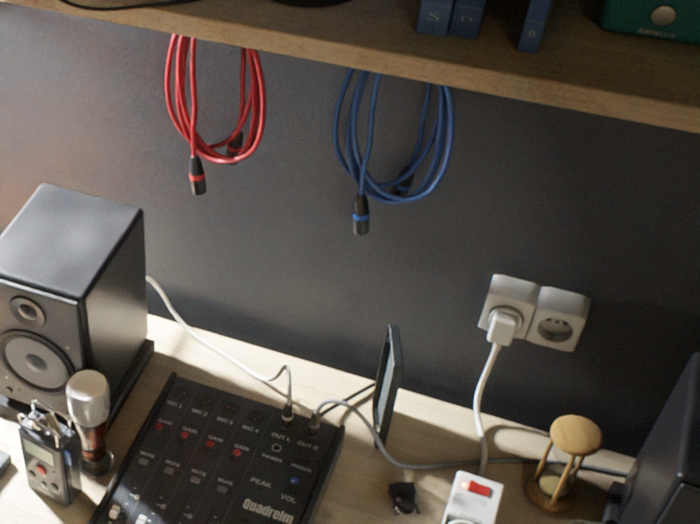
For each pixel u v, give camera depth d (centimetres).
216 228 141.4
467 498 123.2
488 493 123.2
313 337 147.6
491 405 141.1
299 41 88.3
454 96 111.9
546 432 133.5
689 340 119.8
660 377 125.2
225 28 90.7
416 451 133.0
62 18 128.5
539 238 119.4
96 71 131.9
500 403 140.0
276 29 88.9
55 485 128.1
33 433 124.2
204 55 122.8
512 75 81.9
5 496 133.0
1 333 130.2
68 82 135.3
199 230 143.1
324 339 146.8
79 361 126.8
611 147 107.9
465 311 131.8
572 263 119.7
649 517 103.6
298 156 126.8
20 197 155.2
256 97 117.7
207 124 129.7
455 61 83.6
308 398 140.2
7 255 125.3
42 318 123.7
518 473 129.6
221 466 127.6
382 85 114.9
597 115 106.2
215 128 129.6
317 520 127.1
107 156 141.3
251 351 146.8
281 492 124.3
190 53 123.5
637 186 109.6
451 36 86.1
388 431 129.7
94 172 144.5
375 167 122.8
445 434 134.5
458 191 119.9
